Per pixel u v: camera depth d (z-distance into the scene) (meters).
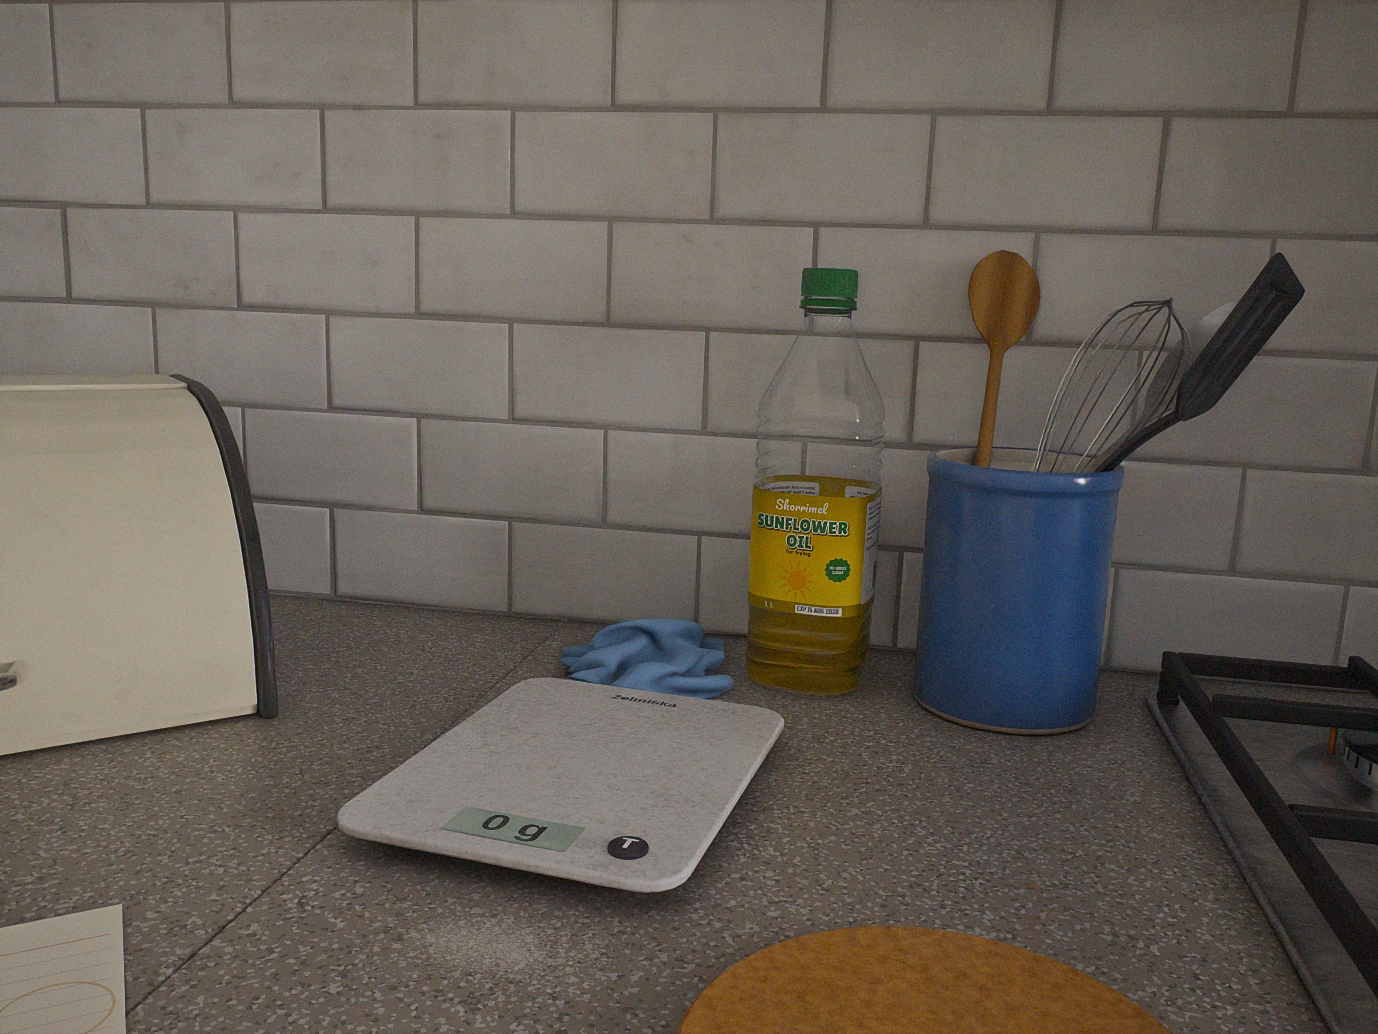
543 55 0.824
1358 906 0.432
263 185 0.882
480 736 0.617
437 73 0.841
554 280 0.852
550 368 0.865
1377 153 0.735
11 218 0.930
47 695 0.613
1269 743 0.682
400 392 0.892
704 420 0.852
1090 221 0.774
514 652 0.818
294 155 0.873
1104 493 0.675
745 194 0.814
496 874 0.508
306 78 0.860
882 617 0.852
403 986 0.425
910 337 0.813
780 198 0.810
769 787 0.609
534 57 0.825
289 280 0.892
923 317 0.806
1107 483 0.674
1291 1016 0.427
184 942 0.447
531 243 0.851
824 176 0.802
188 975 0.426
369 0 0.842
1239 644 0.806
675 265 0.833
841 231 0.806
